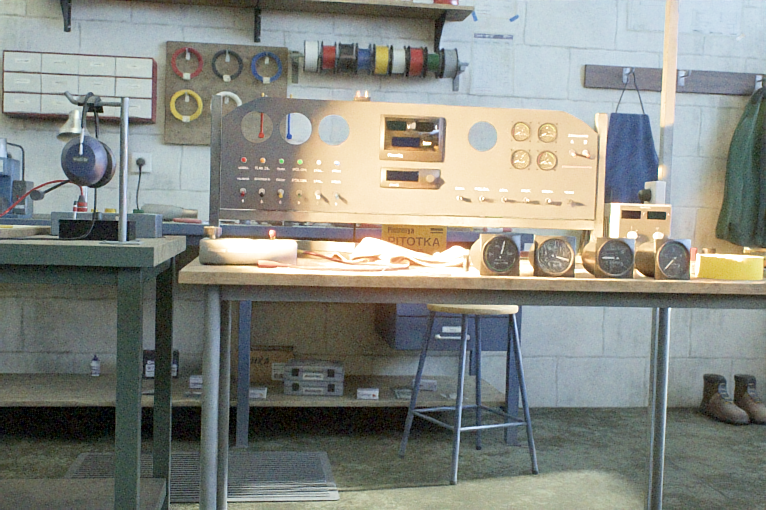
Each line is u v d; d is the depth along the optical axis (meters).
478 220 2.378
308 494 2.974
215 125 2.273
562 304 1.875
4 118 4.077
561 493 3.085
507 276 1.845
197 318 4.239
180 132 4.157
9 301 4.119
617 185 4.366
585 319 4.499
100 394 3.649
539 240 1.863
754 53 4.552
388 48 4.122
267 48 4.192
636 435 3.957
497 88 4.376
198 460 3.334
